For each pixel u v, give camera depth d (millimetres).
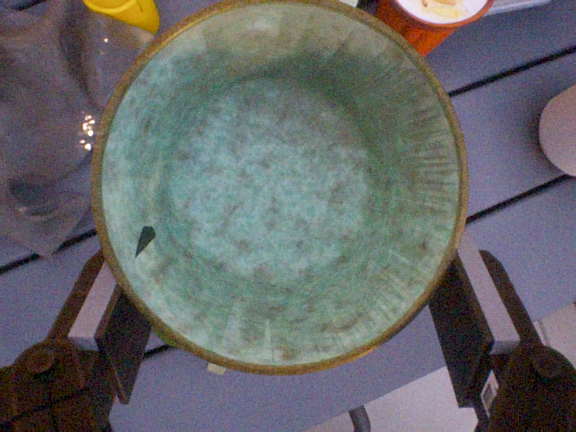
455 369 96
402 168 120
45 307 360
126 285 91
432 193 107
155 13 373
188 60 100
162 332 93
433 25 290
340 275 131
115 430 354
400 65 97
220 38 99
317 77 126
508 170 397
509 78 407
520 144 401
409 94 103
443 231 101
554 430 64
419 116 104
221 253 141
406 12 290
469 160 396
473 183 394
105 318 84
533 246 392
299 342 107
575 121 338
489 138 399
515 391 70
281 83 135
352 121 137
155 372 361
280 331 112
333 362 98
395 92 107
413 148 113
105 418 85
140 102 96
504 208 395
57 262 364
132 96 91
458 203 97
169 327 94
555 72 411
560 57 415
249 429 361
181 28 87
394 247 119
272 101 137
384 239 125
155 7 376
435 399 920
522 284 388
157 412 358
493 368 80
